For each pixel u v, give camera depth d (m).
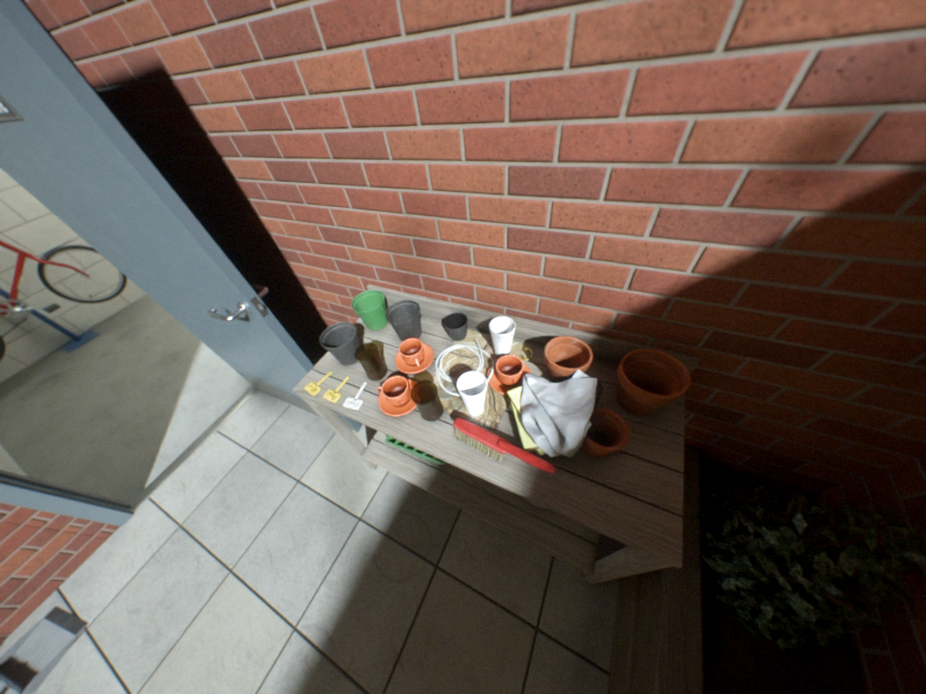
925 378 0.638
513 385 0.927
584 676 1.054
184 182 1.359
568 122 0.593
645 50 0.482
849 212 0.513
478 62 0.585
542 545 1.136
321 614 1.264
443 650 1.144
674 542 0.632
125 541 1.573
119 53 0.984
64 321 2.810
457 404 0.920
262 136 0.961
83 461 1.941
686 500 1.001
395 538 1.411
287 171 1.024
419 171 0.807
